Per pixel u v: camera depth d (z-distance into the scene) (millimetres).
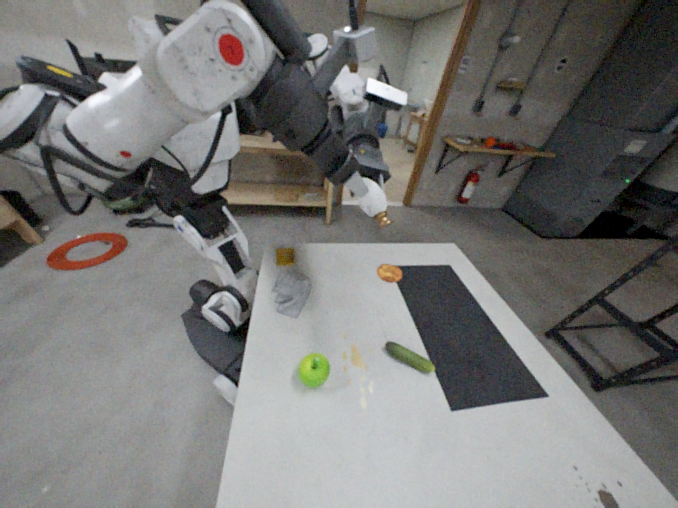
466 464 468
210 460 1014
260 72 241
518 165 2763
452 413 537
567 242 2842
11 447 988
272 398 522
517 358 663
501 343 696
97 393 1161
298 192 2533
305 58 271
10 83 1889
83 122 251
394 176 4036
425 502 421
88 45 1802
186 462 1002
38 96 255
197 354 1355
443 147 2693
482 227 2920
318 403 524
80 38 1774
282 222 2537
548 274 2302
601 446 518
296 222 2566
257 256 2066
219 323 1180
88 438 1031
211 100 244
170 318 1514
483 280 912
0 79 1867
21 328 1371
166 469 980
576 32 2147
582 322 1858
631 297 2160
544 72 2325
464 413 539
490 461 476
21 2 1632
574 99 2535
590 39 2197
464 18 2006
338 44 282
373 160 497
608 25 2146
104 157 271
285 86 266
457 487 441
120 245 1978
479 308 795
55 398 1130
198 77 229
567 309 1953
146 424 1087
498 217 3190
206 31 209
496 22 2024
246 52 225
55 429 1044
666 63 1934
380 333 680
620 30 2184
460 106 2427
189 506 909
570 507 437
